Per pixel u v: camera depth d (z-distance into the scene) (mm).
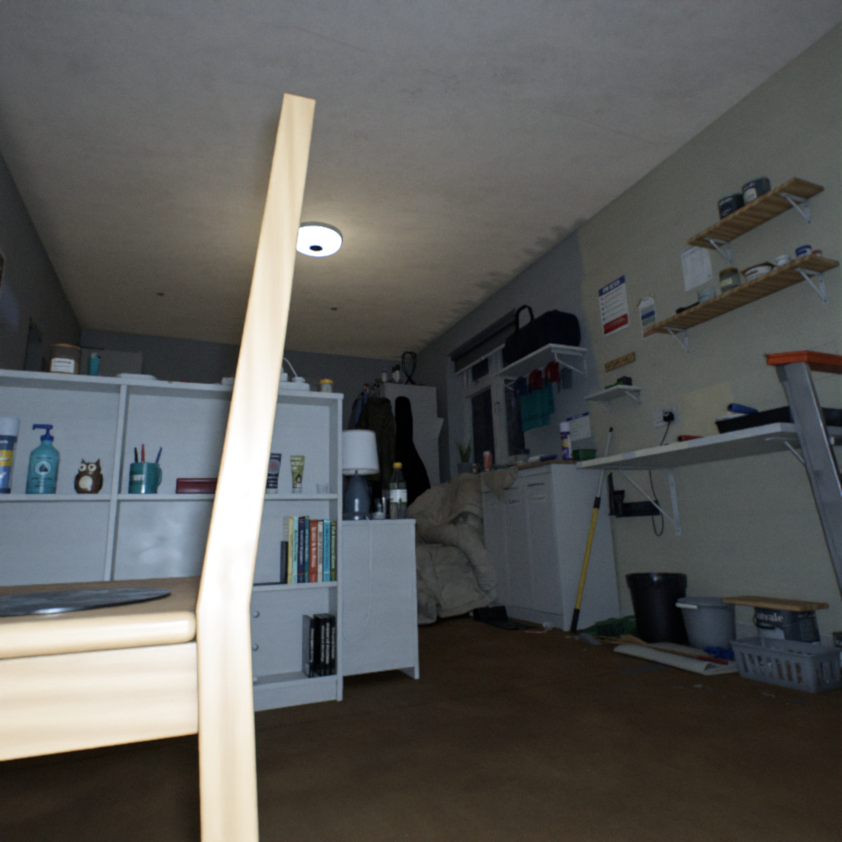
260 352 411
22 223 3023
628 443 2959
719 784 1085
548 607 2902
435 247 3635
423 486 4683
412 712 1578
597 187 3052
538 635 2677
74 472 1665
